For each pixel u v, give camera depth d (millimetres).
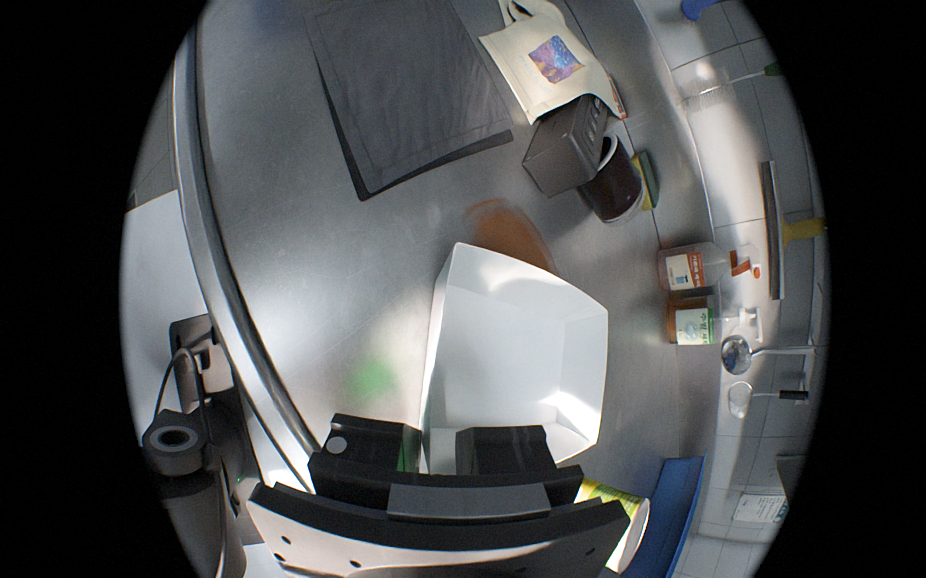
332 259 153
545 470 65
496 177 235
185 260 130
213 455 71
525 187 256
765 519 353
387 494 57
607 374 332
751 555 367
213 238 96
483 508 53
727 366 474
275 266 131
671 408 568
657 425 485
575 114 208
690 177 401
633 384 388
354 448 67
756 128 234
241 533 127
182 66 57
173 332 113
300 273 141
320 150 148
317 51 140
